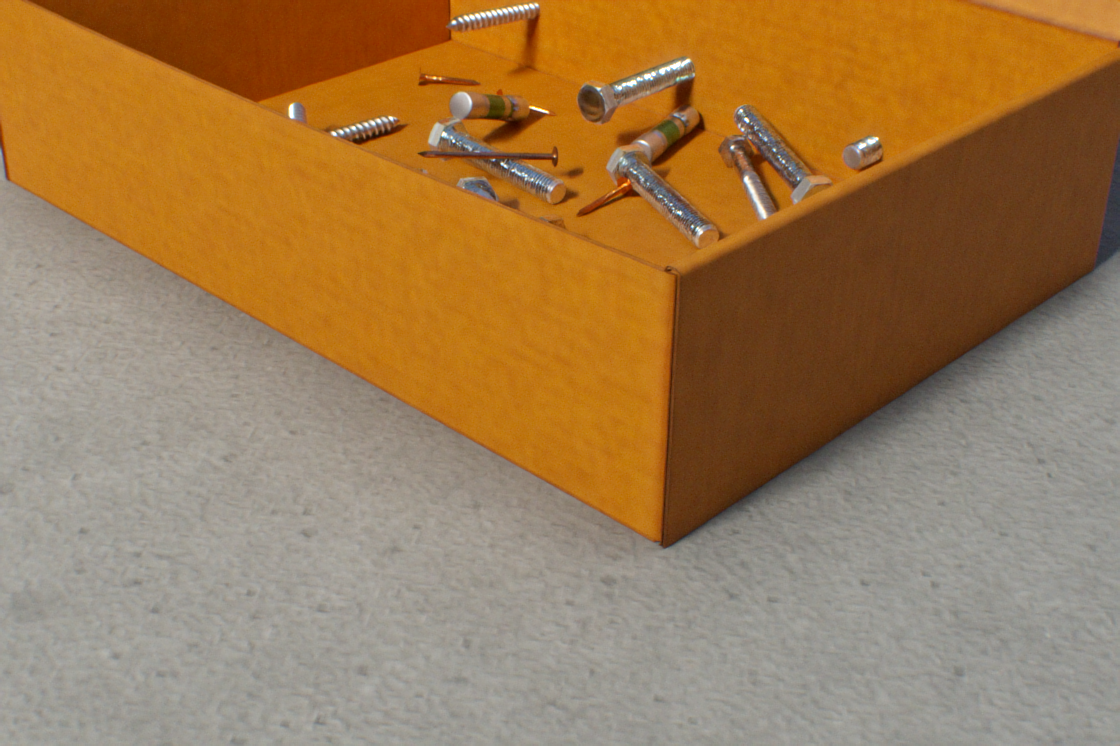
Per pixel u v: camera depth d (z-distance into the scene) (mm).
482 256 527
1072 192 648
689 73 802
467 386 561
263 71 834
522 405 544
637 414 506
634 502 523
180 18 785
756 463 543
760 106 784
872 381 581
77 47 659
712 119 808
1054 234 650
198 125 614
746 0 766
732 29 779
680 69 798
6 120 733
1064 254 664
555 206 736
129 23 766
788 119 775
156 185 656
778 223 500
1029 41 672
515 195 745
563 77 870
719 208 737
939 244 581
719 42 787
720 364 504
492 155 742
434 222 537
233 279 643
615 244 704
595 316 502
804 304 528
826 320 542
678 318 478
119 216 690
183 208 648
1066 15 659
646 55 823
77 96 675
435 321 559
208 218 637
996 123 579
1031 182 617
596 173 767
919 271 577
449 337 557
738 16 773
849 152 737
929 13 700
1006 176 600
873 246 546
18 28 692
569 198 743
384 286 571
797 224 507
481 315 540
